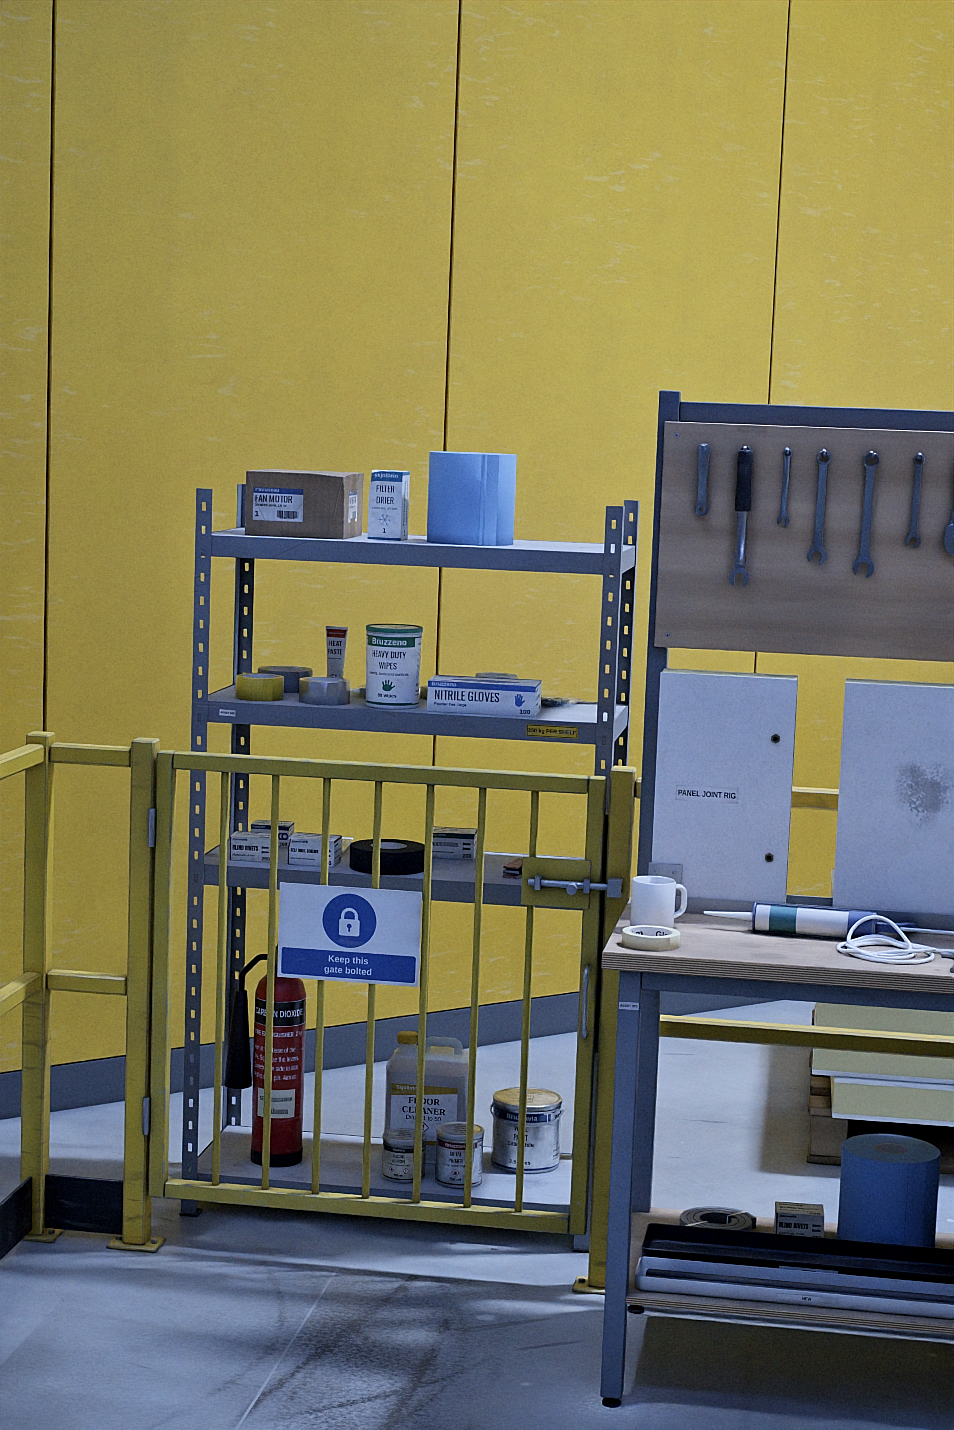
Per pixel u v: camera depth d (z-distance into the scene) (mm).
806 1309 4390
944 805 4580
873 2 7317
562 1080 6620
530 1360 4661
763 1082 6674
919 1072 5817
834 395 7430
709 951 4351
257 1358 4622
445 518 5206
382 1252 5225
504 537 5231
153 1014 5111
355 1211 5093
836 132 7297
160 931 5085
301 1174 5416
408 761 6668
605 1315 4431
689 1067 6800
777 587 4705
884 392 7552
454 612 6694
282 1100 5440
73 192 5871
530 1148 5469
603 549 5226
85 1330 4729
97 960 6179
